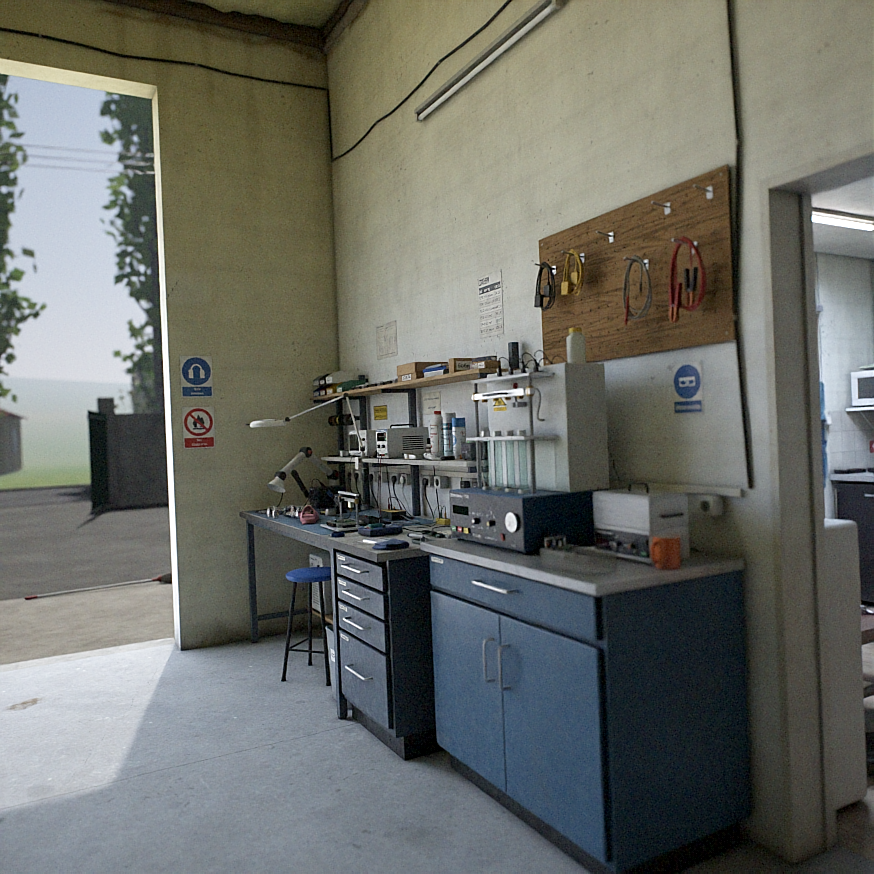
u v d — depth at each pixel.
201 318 4.856
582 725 2.143
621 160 2.762
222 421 4.910
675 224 2.523
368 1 4.649
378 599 3.070
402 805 2.678
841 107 2.021
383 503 4.736
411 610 3.064
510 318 3.428
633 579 2.106
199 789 2.864
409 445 3.949
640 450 2.732
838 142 2.032
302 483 4.950
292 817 2.625
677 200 2.512
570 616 2.173
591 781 2.118
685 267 2.492
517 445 2.893
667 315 2.570
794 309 2.273
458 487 3.901
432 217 4.036
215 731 3.426
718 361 2.410
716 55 2.372
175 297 4.780
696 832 2.222
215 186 4.912
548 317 3.151
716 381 2.420
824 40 2.056
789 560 2.244
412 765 2.995
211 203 4.898
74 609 6.083
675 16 2.512
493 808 2.631
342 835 2.494
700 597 2.246
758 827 2.343
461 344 3.819
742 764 2.322
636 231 2.684
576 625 2.150
